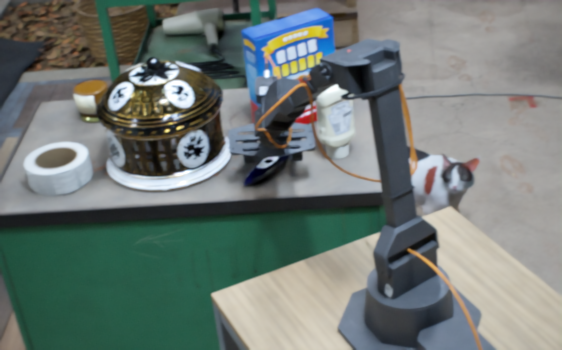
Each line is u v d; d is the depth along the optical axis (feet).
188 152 5.681
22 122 12.713
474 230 5.475
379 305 4.618
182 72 5.729
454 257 5.281
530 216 9.958
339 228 5.699
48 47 15.001
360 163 5.830
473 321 4.786
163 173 5.714
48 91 13.438
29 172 5.790
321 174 5.762
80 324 6.151
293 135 5.551
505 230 9.791
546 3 14.530
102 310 6.083
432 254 4.650
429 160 9.439
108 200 5.721
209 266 5.874
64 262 5.878
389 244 4.475
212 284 5.951
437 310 4.593
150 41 10.636
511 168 10.758
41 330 6.185
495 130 11.490
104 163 6.093
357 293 5.046
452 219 5.584
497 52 13.262
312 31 5.977
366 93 4.184
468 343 4.443
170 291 5.988
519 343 4.668
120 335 6.196
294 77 6.065
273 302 5.089
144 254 5.832
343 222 5.675
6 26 15.808
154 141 5.595
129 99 5.585
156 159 5.662
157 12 15.768
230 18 10.935
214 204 5.597
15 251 5.838
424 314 4.567
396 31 14.138
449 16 14.432
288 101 4.801
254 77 6.010
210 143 5.784
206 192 5.703
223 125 6.380
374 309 4.665
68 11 16.262
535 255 9.405
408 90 12.542
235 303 5.109
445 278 4.261
